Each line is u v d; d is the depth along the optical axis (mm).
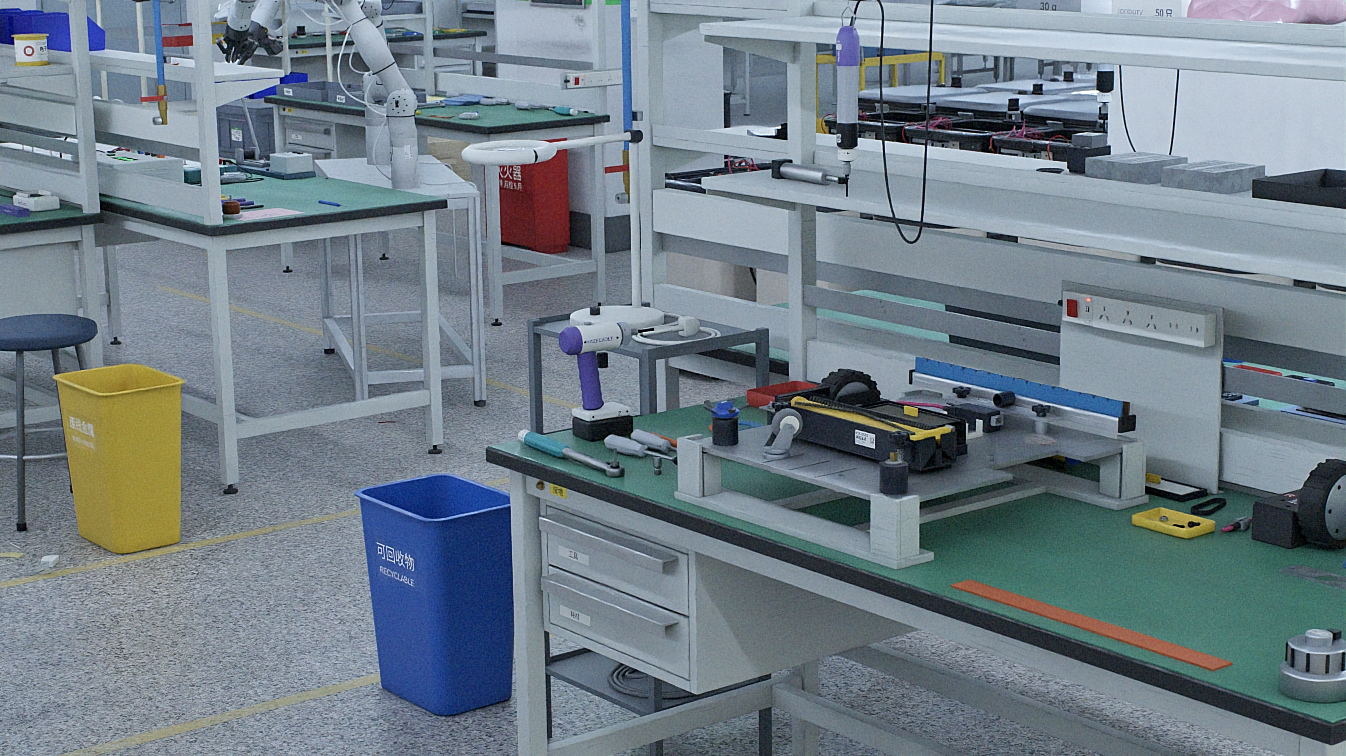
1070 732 4361
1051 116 11268
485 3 15468
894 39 3817
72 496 6828
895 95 12129
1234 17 3773
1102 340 3875
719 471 3736
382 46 7752
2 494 6863
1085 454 3618
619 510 3896
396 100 7751
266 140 11362
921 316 4225
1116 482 3675
